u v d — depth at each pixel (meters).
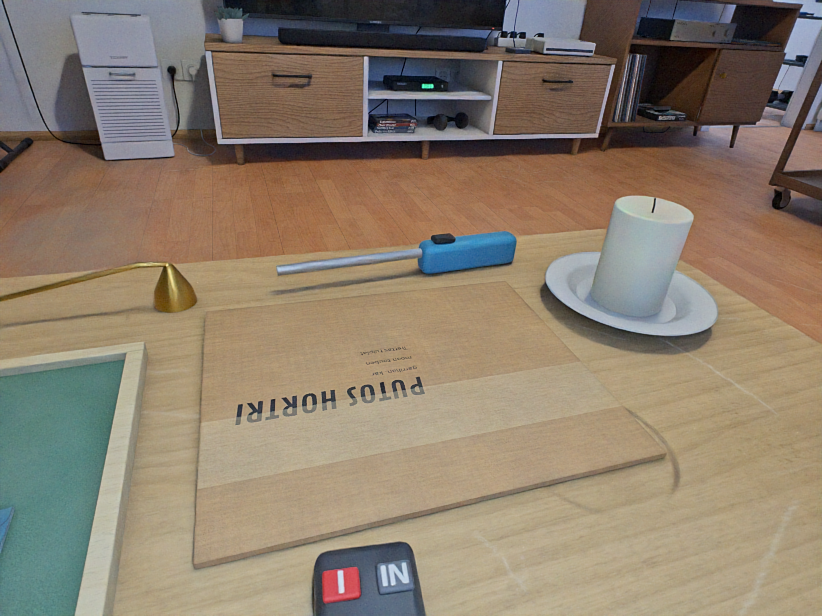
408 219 1.757
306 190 1.939
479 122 2.467
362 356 0.360
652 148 2.892
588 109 2.483
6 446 0.269
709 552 0.251
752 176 2.516
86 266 1.338
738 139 3.255
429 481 0.271
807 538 0.262
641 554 0.248
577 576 0.236
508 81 2.284
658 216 0.404
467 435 0.301
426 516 0.259
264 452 0.281
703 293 0.450
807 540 0.261
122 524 0.239
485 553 0.243
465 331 0.395
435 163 2.359
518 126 2.412
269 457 0.278
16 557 0.219
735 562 0.248
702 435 0.321
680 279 0.472
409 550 0.225
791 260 1.665
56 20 2.088
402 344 0.375
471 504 0.266
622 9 2.437
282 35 1.932
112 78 1.947
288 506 0.253
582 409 0.327
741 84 2.737
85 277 0.376
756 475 0.296
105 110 1.988
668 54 2.896
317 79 2.032
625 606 0.226
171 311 0.399
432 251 0.465
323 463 0.277
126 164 2.066
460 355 0.368
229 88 1.951
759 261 1.641
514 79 2.289
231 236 1.551
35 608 0.202
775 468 0.301
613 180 2.308
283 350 0.360
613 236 0.415
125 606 0.213
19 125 2.227
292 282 0.452
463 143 2.713
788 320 1.330
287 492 0.260
